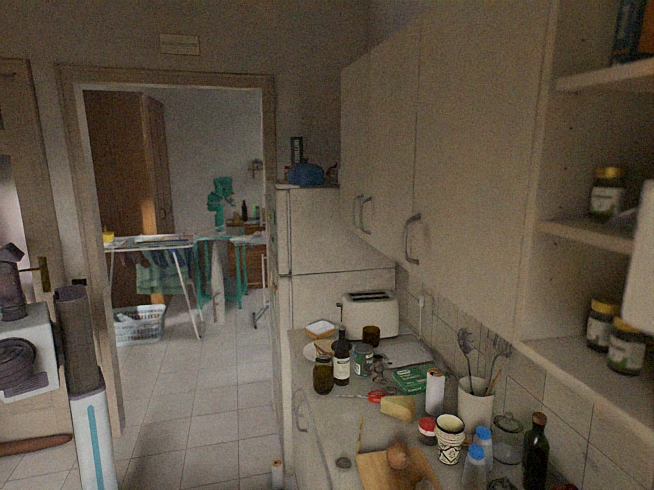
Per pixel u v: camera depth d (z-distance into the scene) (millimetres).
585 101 659
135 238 3887
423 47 1030
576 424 1050
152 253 3544
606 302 684
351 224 1753
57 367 1393
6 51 2040
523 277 715
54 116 2143
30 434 2542
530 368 1200
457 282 929
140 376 3248
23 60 2045
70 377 1450
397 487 1066
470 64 836
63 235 2273
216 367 3367
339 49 2395
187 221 5217
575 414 1051
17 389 1338
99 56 2130
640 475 894
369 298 1905
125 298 4069
